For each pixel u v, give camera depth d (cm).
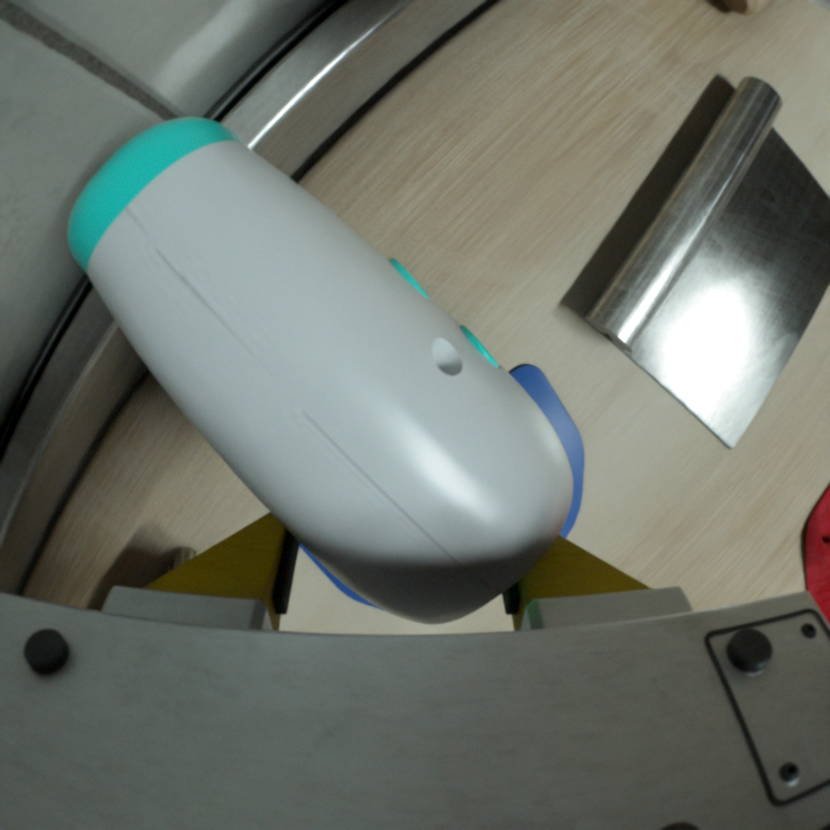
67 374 15.0
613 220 20.7
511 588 8.9
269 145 14.5
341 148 19.3
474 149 19.6
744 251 21.2
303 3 12.2
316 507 6.7
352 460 6.4
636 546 25.0
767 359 22.8
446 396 6.7
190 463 22.3
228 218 5.6
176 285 5.5
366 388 6.2
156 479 22.4
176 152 5.4
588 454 23.4
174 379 6.1
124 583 23.7
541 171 20.0
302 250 6.0
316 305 6.0
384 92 27.9
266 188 6.0
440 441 6.6
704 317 22.0
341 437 6.3
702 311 21.9
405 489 6.6
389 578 7.2
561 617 7.5
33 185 9.0
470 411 6.9
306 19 13.3
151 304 5.6
